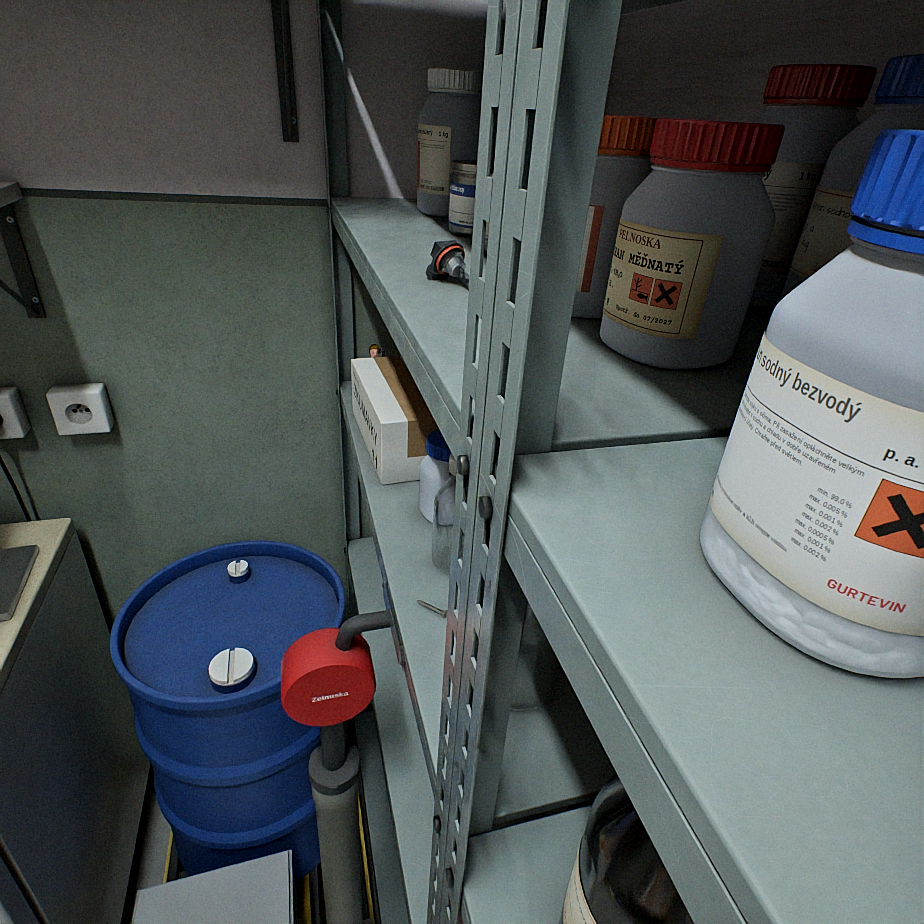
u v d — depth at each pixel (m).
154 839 1.445
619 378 0.372
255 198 0.982
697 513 0.248
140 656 1.039
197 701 0.930
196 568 1.234
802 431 0.167
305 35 0.895
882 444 0.148
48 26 0.819
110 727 1.244
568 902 0.348
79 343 1.022
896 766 0.155
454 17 0.933
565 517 0.240
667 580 0.211
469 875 0.426
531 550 0.236
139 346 1.049
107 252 0.966
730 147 0.329
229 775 1.031
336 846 0.909
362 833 1.386
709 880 0.143
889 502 0.151
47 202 0.914
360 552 1.316
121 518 1.203
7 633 0.887
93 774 1.136
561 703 0.552
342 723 0.807
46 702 0.966
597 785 0.488
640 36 0.894
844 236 0.421
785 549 0.177
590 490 0.258
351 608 1.461
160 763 1.045
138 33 0.846
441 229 0.786
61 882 0.976
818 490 0.164
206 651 1.055
